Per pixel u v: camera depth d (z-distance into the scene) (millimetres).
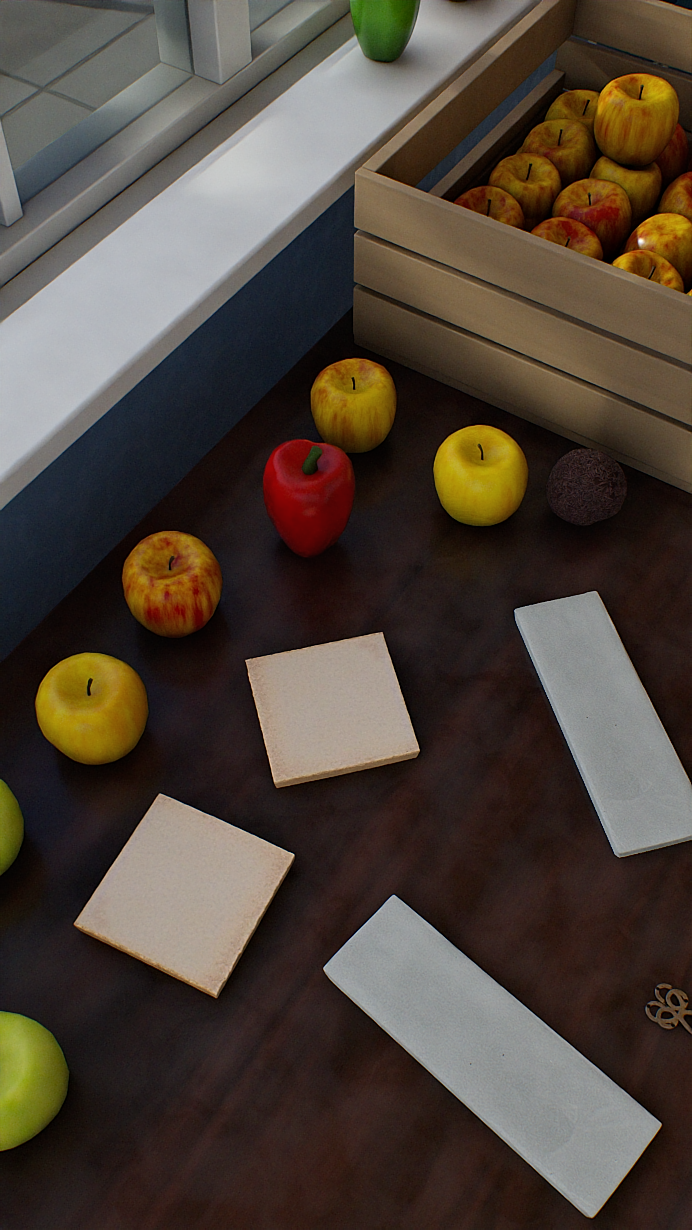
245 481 966
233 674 860
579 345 916
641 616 892
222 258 933
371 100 1060
